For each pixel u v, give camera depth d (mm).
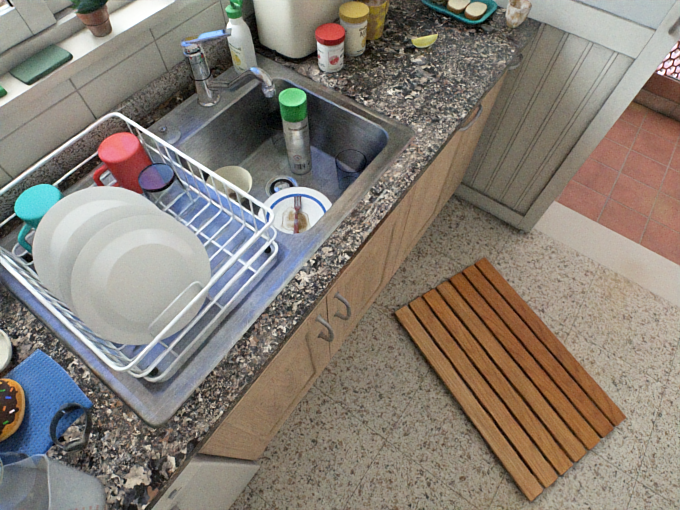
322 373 1511
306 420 1428
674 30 945
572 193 1952
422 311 1602
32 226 646
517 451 1363
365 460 1367
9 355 616
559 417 1441
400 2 1149
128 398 599
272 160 1066
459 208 1897
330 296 913
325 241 745
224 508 1132
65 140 799
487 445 1393
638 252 1790
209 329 663
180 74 924
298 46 961
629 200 1937
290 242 740
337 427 1418
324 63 964
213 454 803
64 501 534
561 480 1340
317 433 1407
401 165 839
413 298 1666
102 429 581
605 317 1634
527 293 1684
